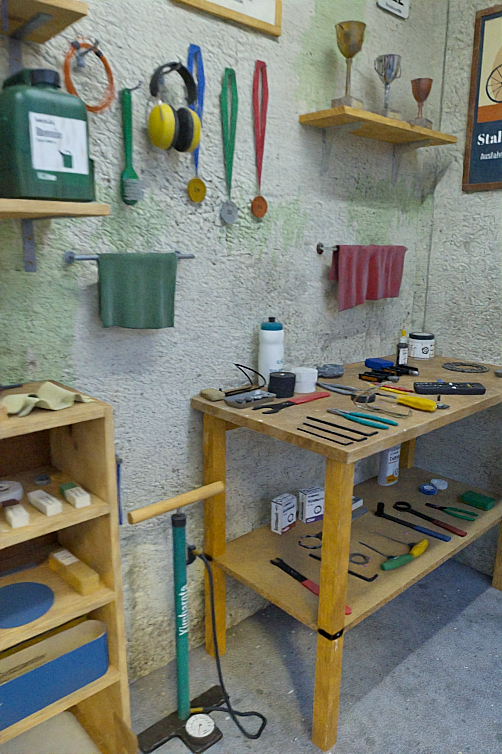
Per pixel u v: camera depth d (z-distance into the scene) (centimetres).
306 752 137.6
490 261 195.0
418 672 164.2
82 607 110.0
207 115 141.0
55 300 123.6
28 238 116.3
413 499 199.0
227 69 141.0
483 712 149.6
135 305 129.6
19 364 121.0
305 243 173.9
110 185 127.1
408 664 167.5
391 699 154.2
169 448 152.8
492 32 180.8
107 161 125.5
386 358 208.8
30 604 109.9
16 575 120.0
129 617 154.2
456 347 209.8
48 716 109.2
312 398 151.1
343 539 124.5
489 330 199.2
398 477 217.9
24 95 89.8
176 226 141.1
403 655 171.2
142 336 140.4
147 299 132.1
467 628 183.5
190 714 147.1
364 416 135.7
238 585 182.9
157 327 134.2
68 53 111.7
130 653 156.9
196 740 137.4
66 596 113.1
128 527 148.4
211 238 149.1
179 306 146.3
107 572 115.8
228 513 173.3
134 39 124.3
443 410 143.3
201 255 147.9
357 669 165.4
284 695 155.6
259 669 165.3
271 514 175.2
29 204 91.6
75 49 111.9
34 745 129.9
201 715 144.1
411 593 202.3
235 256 155.7
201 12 134.2
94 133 122.3
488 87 184.8
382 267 189.7
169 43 130.1
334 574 125.4
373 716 148.5
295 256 171.4
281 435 128.4
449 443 218.2
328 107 169.4
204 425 153.9
